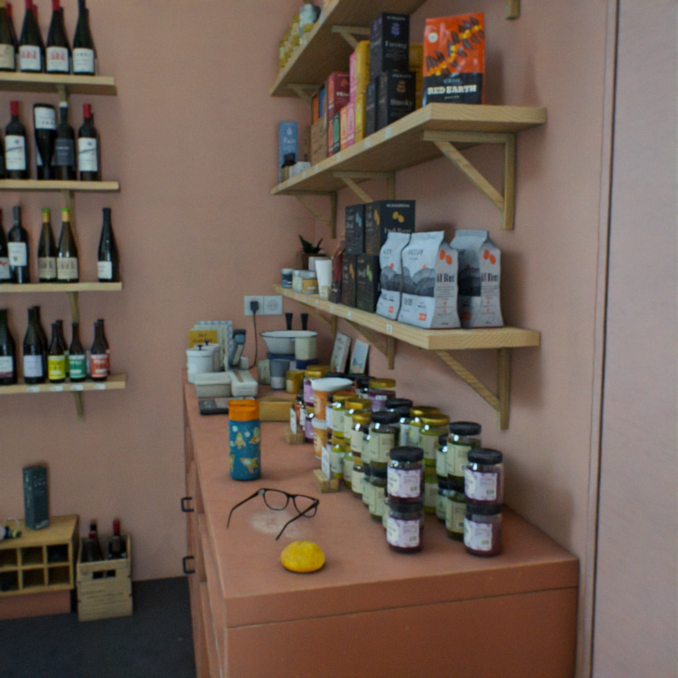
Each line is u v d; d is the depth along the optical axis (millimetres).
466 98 1337
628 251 1111
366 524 1420
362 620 1184
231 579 1186
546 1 1319
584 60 1208
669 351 1028
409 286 1482
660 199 1037
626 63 1103
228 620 1132
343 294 2014
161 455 3290
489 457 1245
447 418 1458
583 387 1240
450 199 1779
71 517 3189
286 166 2845
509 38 1460
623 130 1114
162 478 3303
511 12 1410
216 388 2624
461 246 1474
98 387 2980
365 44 1747
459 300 1474
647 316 1072
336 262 2044
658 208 1042
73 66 3027
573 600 1270
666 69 1017
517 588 1242
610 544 1179
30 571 3122
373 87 1677
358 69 1784
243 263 3276
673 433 1025
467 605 1224
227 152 3206
